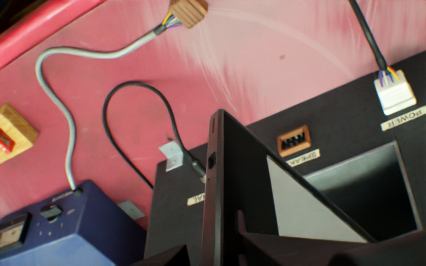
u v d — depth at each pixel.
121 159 0.668
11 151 0.607
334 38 0.538
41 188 0.712
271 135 0.586
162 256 0.097
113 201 0.724
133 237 0.732
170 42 0.547
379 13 0.514
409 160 0.456
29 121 0.626
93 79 0.581
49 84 0.586
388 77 0.502
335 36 0.536
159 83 0.584
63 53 0.557
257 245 0.091
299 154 0.541
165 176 0.640
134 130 0.633
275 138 0.579
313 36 0.537
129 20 0.528
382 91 0.494
